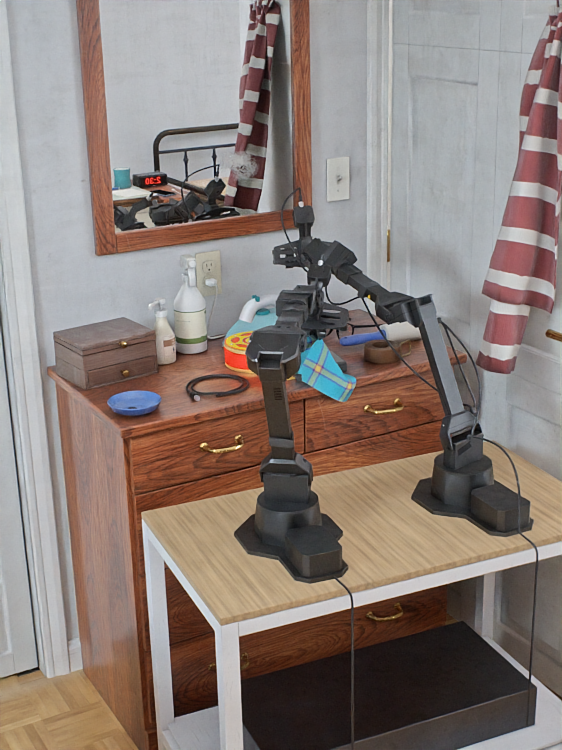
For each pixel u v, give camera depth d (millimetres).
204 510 2444
